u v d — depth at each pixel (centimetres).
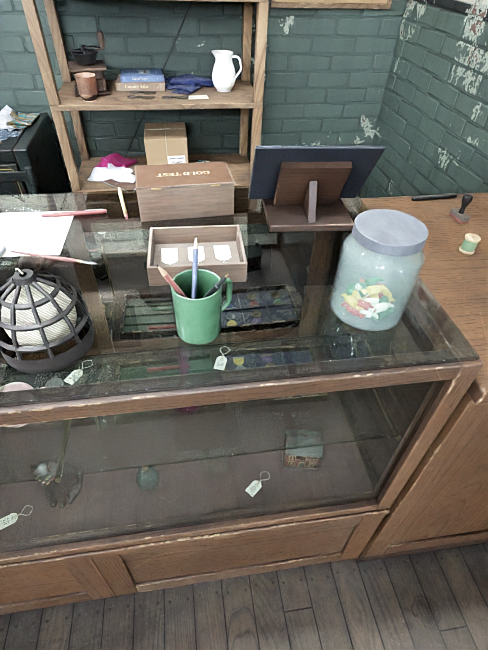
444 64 175.0
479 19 154.2
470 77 160.8
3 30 184.5
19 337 54.4
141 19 188.7
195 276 60.2
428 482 90.2
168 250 79.0
